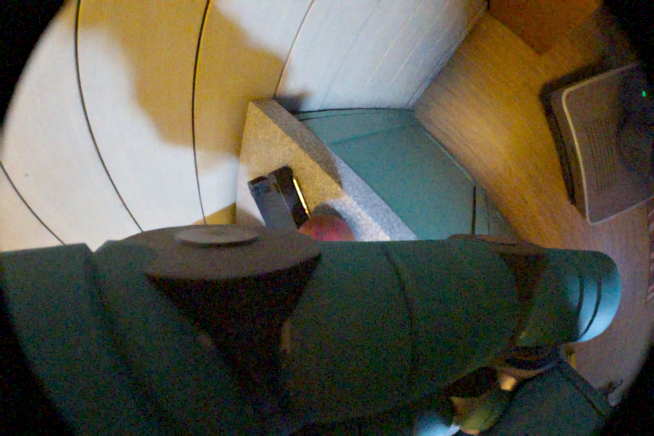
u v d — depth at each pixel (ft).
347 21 0.736
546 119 1.503
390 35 1.036
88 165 0.322
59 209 0.232
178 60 0.400
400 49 1.271
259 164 0.937
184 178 0.871
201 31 0.378
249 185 0.903
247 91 0.776
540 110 1.515
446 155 2.241
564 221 1.783
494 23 1.255
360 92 1.531
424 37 1.270
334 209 0.750
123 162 0.481
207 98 0.640
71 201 0.291
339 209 0.734
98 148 0.336
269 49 0.649
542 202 2.022
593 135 0.687
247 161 1.002
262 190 0.905
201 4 0.277
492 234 1.552
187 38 0.356
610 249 1.002
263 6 0.433
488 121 2.178
